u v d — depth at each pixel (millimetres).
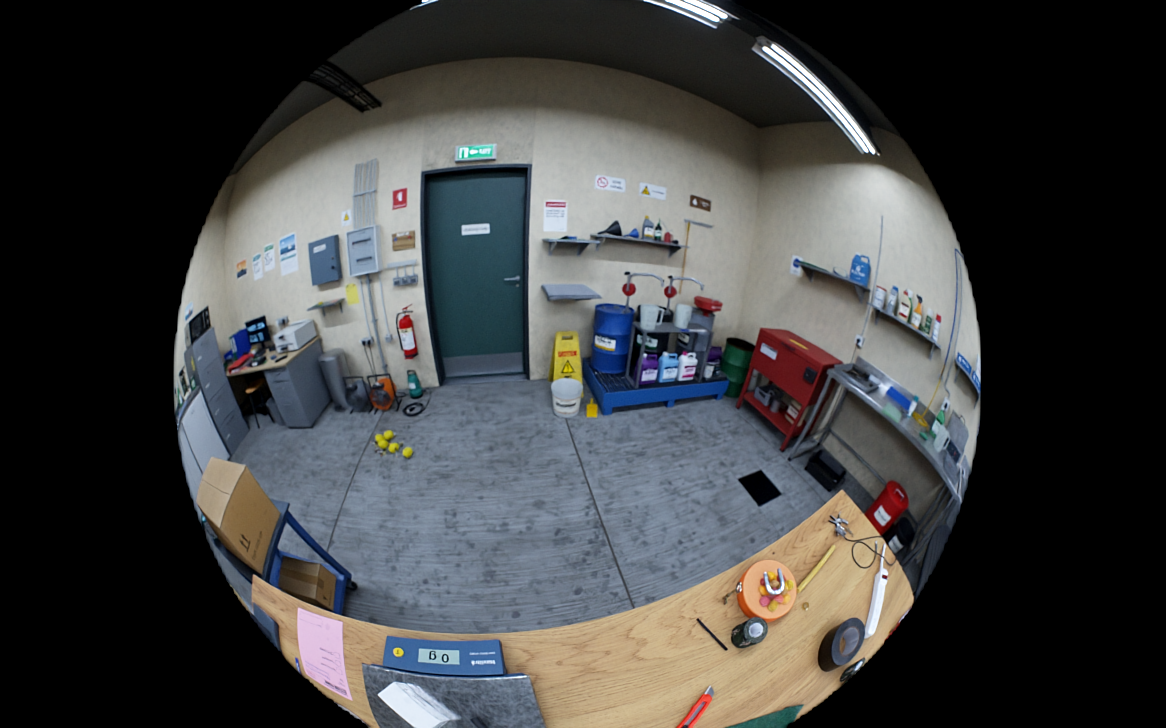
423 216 1894
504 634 334
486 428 2198
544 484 1741
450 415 2304
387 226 1826
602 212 2269
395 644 241
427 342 2461
